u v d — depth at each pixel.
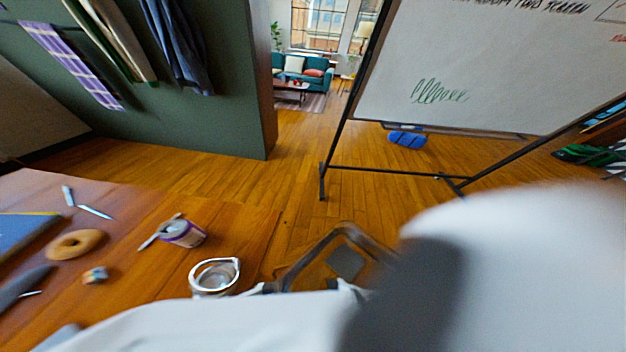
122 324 0.081
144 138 1.797
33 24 0.919
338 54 5.381
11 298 0.323
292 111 3.000
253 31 0.918
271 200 1.396
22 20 0.999
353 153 2.075
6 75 1.278
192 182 1.479
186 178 1.510
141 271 0.383
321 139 2.285
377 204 1.460
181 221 0.375
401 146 2.321
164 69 1.117
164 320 0.085
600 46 0.636
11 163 1.390
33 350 0.275
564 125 0.931
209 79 1.126
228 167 1.675
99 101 1.329
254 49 0.977
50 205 0.490
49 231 0.434
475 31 0.618
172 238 0.347
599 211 1.629
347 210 1.382
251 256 0.428
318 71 3.559
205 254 0.422
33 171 0.585
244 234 0.471
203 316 0.086
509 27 0.604
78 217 0.469
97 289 0.351
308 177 1.658
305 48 5.440
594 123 3.500
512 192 1.744
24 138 1.427
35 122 1.460
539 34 0.616
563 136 3.169
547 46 0.644
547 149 2.651
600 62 0.678
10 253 0.381
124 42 0.904
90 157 1.619
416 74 0.750
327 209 1.372
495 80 0.755
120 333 0.075
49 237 0.422
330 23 4.846
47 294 0.339
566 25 0.592
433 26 0.612
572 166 2.287
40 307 0.323
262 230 0.485
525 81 0.752
